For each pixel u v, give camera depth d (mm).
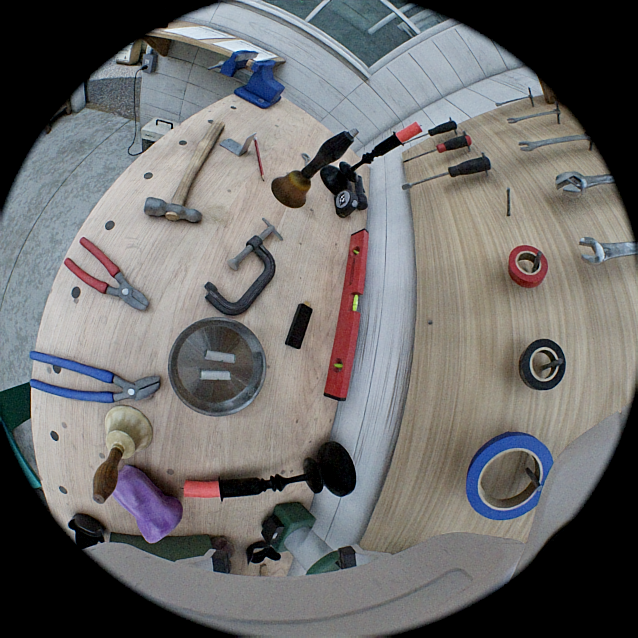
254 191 339
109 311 176
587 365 72
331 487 279
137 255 206
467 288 259
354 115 664
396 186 516
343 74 438
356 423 369
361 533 224
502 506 77
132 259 200
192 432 233
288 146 405
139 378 197
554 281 133
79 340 140
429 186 377
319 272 428
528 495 61
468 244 271
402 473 230
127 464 150
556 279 130
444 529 126
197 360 248
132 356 194
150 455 180
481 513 88
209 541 168
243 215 323
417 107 509
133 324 200
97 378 146
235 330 289
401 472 232
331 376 402
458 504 138
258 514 262
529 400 132
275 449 317
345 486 264
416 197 406
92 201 536
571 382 88
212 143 259
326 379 412
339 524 268
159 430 200
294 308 378
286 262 376
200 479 219
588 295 82
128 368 188
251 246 310
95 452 120
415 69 312
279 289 361
